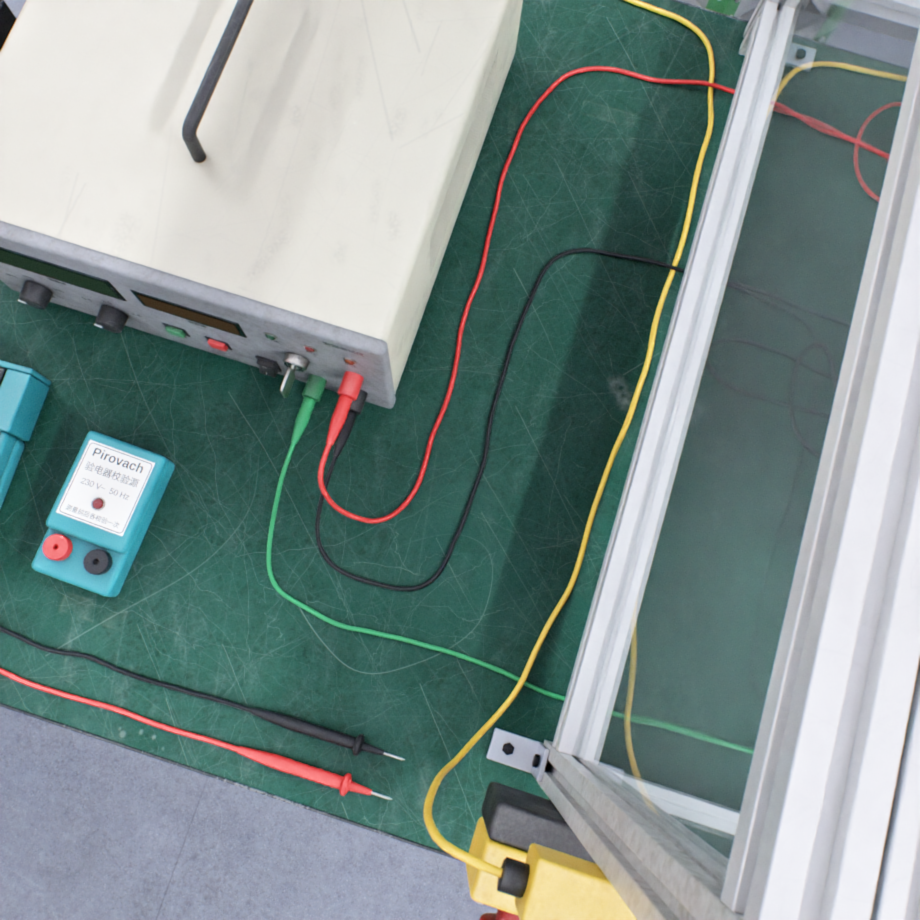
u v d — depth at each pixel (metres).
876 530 0.257
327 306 0.574
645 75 0.793
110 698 0.657
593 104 0.784
